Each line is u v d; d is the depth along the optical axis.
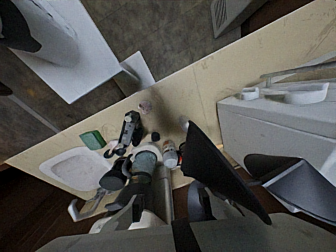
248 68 0.280
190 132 0.067
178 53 0.944
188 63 0.994
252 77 0.294
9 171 0.770
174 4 0.777
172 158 0.279
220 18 0.746
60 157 0.377
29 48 0.199
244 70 0.282
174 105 0.317
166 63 0.977
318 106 0.121
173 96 0.302
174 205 0.353
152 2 0.762
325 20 0.240
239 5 0.587
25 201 0.786
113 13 0.773
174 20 0.824
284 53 0.269
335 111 0.106
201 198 0.087
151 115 0.328
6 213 0.695
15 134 1.220
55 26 0.219
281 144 0.160
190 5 0.788
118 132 0.351
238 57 0.264
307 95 0.129
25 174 0.841
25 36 0.183
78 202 0.618
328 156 0.112
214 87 0.299
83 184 0.501
